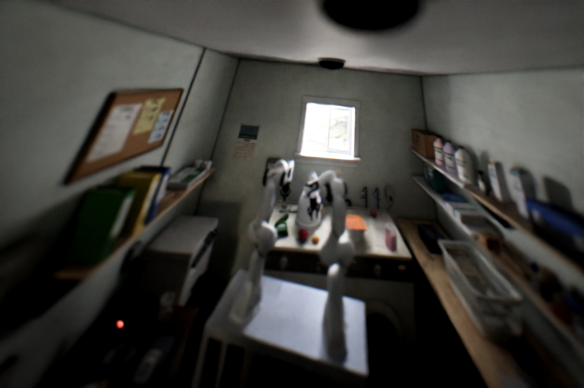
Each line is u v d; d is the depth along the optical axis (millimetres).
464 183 1669
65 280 966
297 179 2350
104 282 1237
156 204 1297
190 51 1820
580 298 1061
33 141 857
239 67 2873
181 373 1445
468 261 1747
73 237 994
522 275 1172
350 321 1241
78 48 981
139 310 1292
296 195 2285
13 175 810
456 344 1824
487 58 1202
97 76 1078
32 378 937
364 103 2758
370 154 2501
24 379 909
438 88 2506
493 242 1375
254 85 2778
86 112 1044
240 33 1174
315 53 1704
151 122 1444
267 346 1097
